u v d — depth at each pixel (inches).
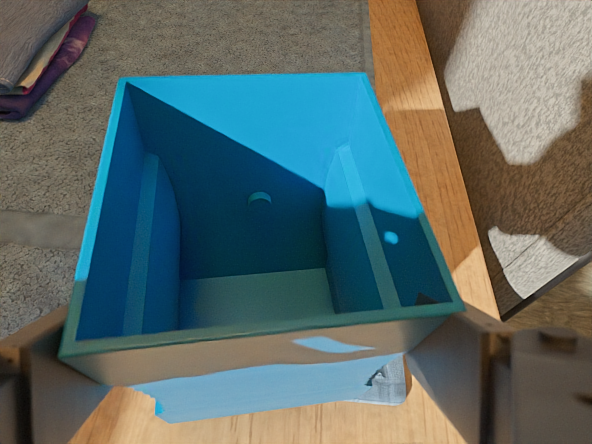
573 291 42.36
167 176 5.62
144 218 4.69
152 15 13.77
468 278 8.34
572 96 7.71
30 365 2.45
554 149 8.03
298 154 5.72
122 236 4.03
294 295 7.48
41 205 8.53
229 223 6.56
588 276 43.66
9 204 8.49
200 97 4.86
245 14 14.26
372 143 4.70
